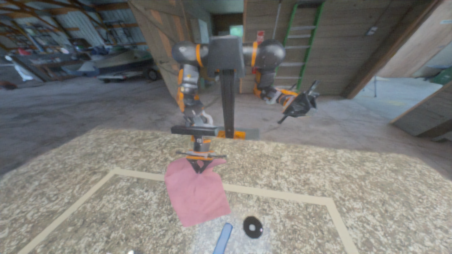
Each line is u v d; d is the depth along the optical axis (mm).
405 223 303
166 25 1730
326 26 1840
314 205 343
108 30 5485
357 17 1726
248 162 476
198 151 379
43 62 4546
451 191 364
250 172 438
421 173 415
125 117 2096
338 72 2310
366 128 1627
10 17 5705
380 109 2065
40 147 1498
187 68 456
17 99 3093
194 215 328
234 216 327
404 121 1560
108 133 671
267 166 458
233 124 721
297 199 358
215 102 2540
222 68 444
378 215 319
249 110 2180
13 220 334
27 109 2523
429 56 3276
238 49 390
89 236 300
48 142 1577
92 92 3418
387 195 360
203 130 309
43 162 508
